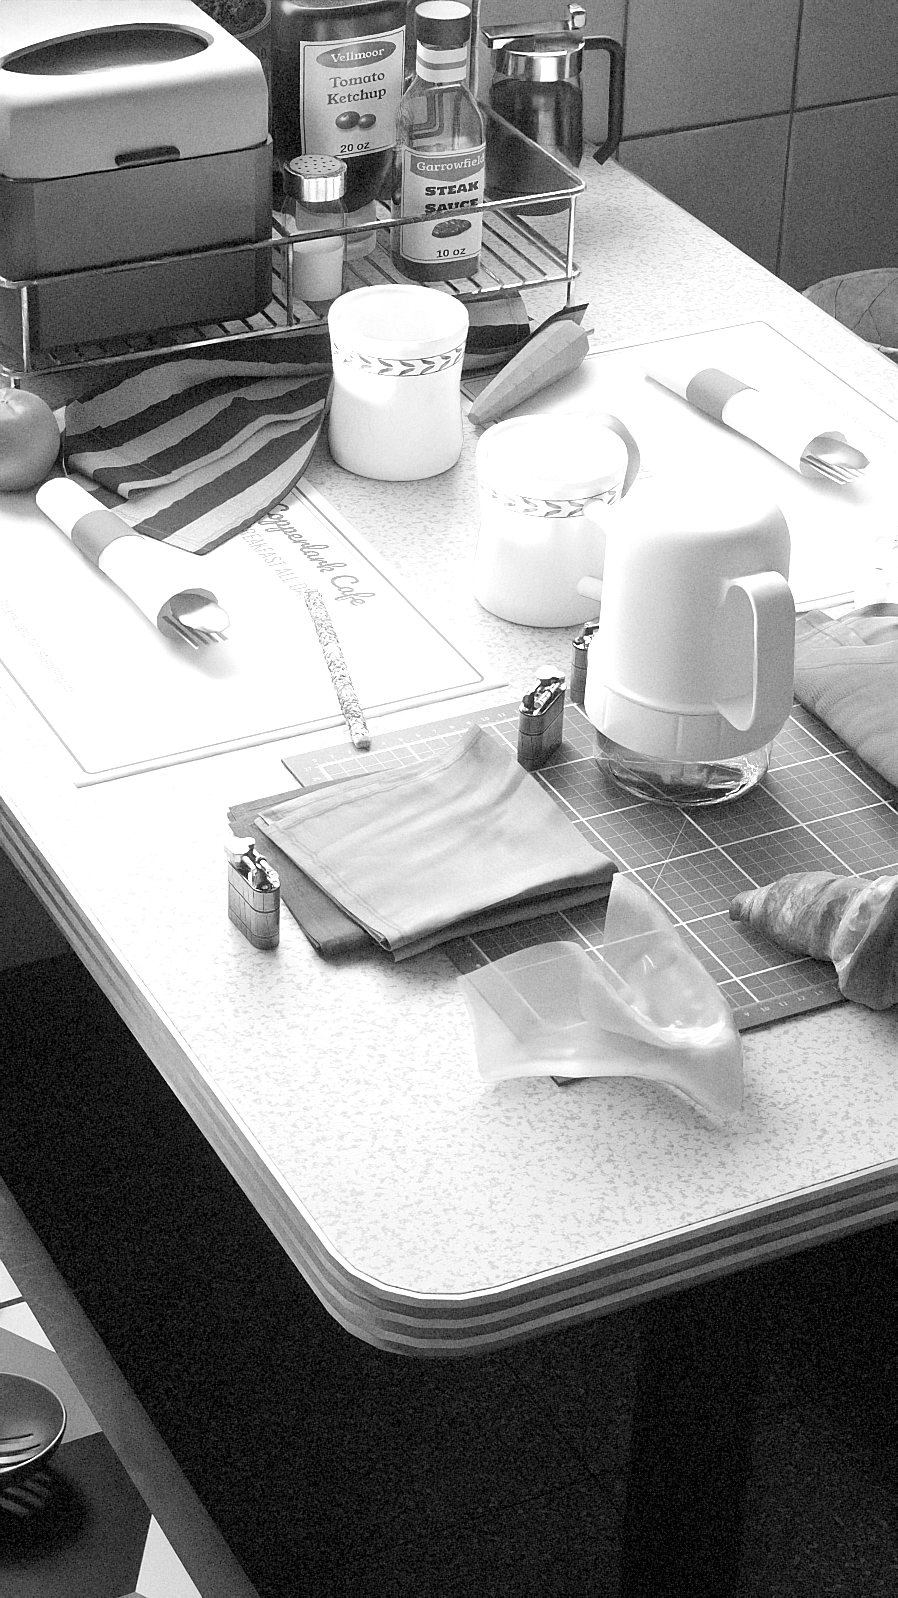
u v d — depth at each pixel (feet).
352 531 6.418
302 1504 7.667
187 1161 8.681
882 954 5.081
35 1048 8.942
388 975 5.221
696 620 5.402
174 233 6.704
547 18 8.084
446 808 5.532
